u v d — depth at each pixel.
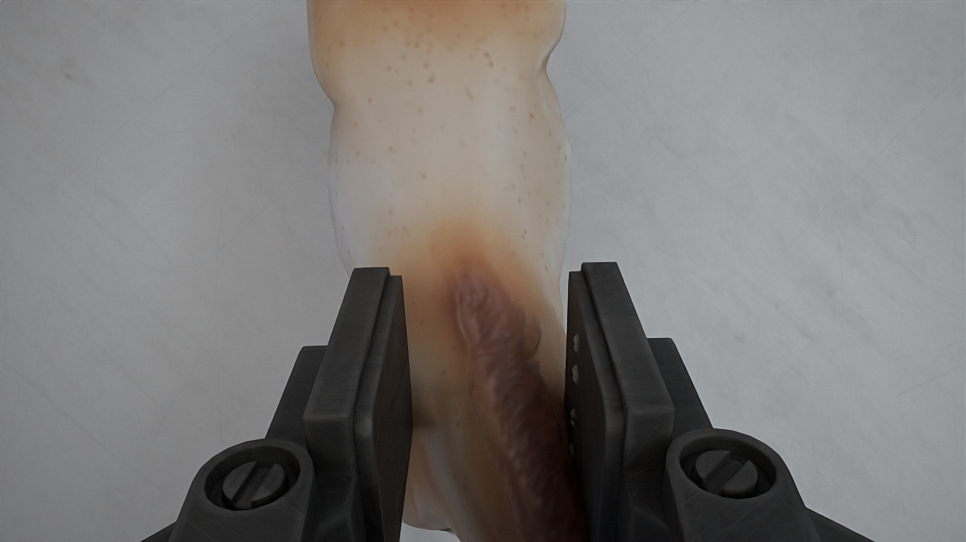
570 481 0.105
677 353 0.103
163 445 0.242
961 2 0.263
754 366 0.247
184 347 0.246
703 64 0.259
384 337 0.095
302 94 0.257
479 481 0.108
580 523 0.100
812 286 0.250
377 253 0.134
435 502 0.132
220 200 0.252
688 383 0.096
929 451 0.244
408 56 0.127
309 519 0.071
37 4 0.259
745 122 0.257
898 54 0.261
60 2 0.260
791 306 0.250
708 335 0.248
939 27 0.262
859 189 0.255
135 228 0.250
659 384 0.083
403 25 0.126
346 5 0.129
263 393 0.244
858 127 0.257
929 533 0.241
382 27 0.127
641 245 0.251
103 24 0.259
